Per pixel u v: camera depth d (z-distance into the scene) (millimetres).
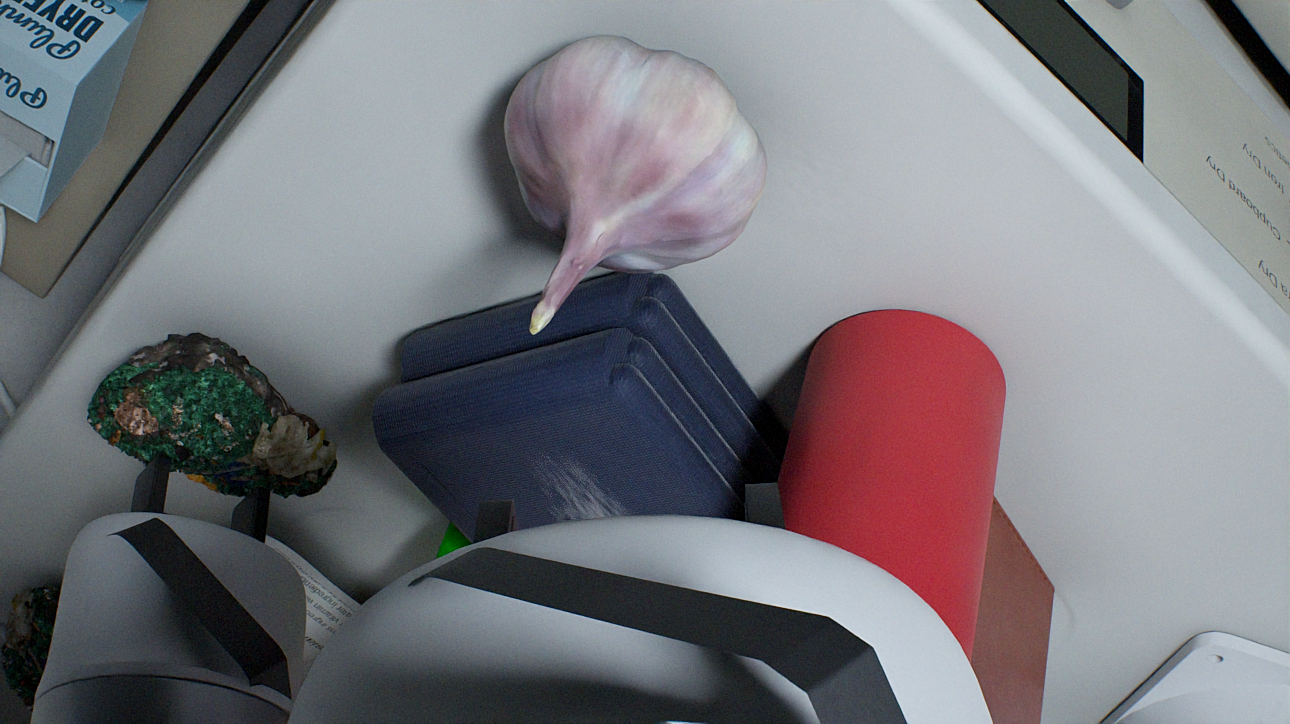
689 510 370
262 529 431
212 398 422
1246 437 360
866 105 316
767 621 107
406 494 481
